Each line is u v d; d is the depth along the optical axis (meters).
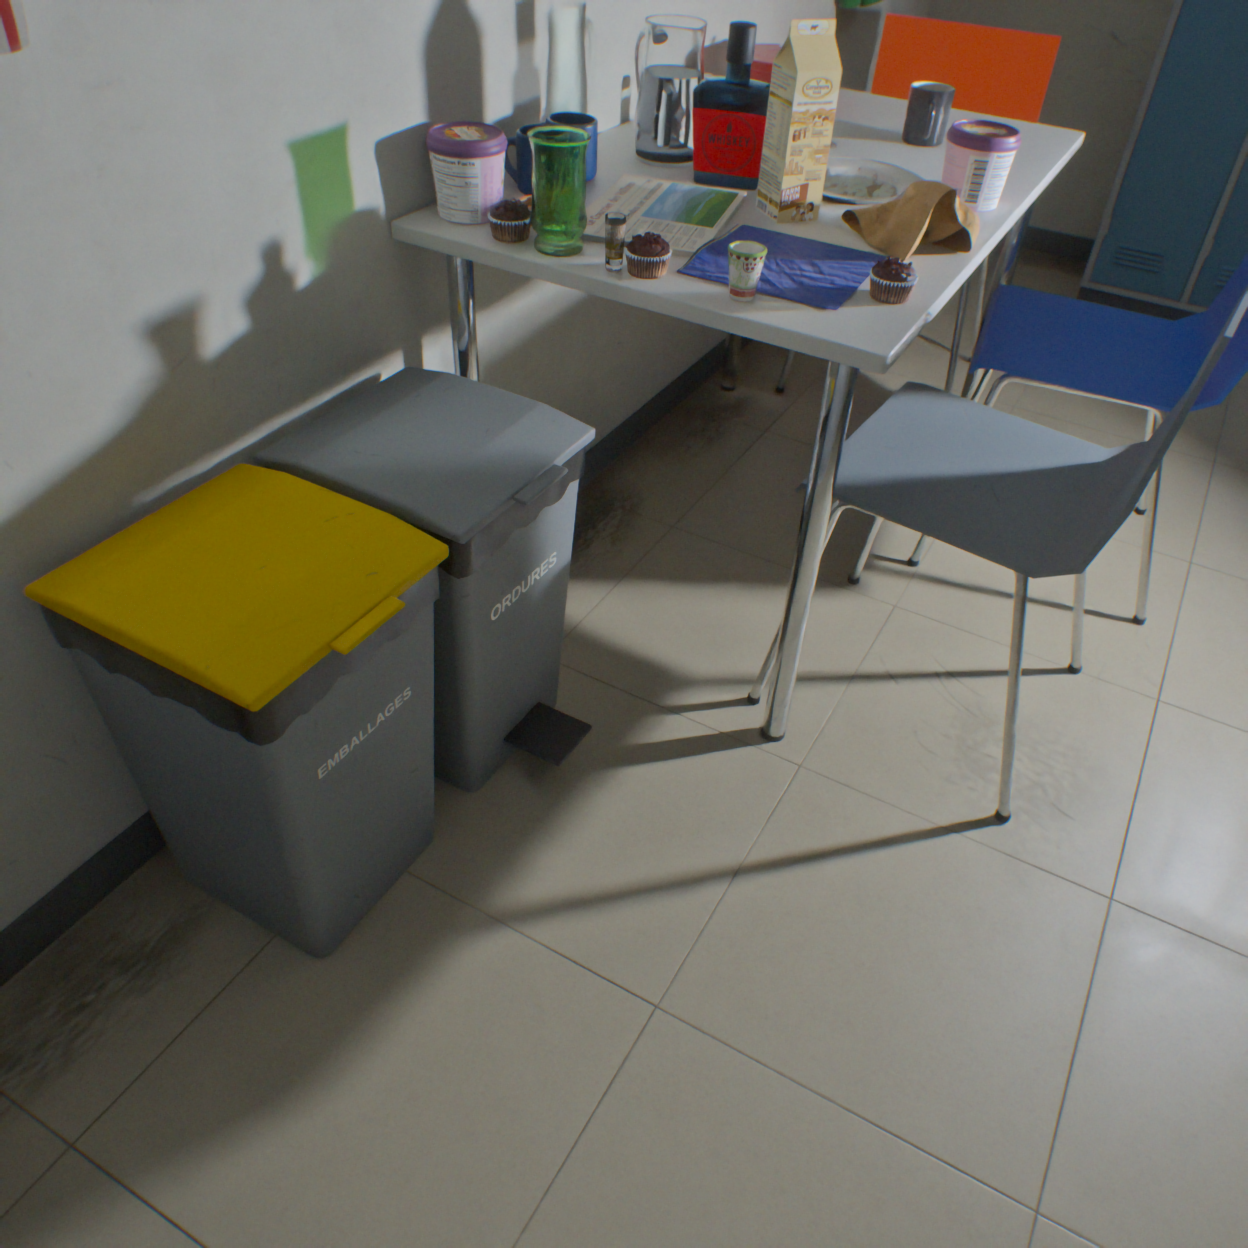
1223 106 2.830
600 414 2.299
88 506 1.210
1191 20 2.763
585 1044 1.323
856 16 2.824
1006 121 2.118
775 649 1.740
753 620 2.000
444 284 1.651
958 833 1.621
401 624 1.214
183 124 1.146
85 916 1.427
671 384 2.571
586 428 1.462
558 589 1.596
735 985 1.398
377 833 1.380
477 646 1.426
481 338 1.793
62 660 1.254
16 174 1.006
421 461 1.348
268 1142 1.210
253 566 1.159
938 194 1.431
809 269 1.419
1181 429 2.700
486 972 1.394
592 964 1.411
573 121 1.668
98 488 1.214
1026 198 1.729
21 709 1.227
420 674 1.313
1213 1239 1.183
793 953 1.441
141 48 1.073
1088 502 1.529
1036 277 3.485
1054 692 1.887
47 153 1.025
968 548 1.437
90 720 1.325
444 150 1.421
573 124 1.671
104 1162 1.184
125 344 1.178
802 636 1.609
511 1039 1.323
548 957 1.416
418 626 1.261
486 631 1.432
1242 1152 1.262
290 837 1.201
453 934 1.436
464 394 1.494
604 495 2.312
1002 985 1.420
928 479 1.563
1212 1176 1.238
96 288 1.123
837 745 1.754
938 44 2.544
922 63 2.577
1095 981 1.432
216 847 1.328
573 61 1.747
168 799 1.312
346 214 1.410
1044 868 1.578
